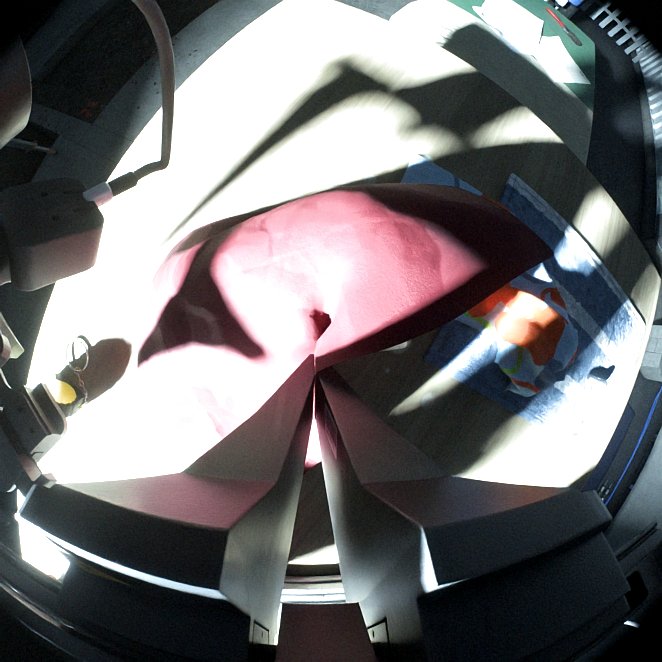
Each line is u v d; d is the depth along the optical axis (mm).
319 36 200
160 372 158
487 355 221
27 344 997
